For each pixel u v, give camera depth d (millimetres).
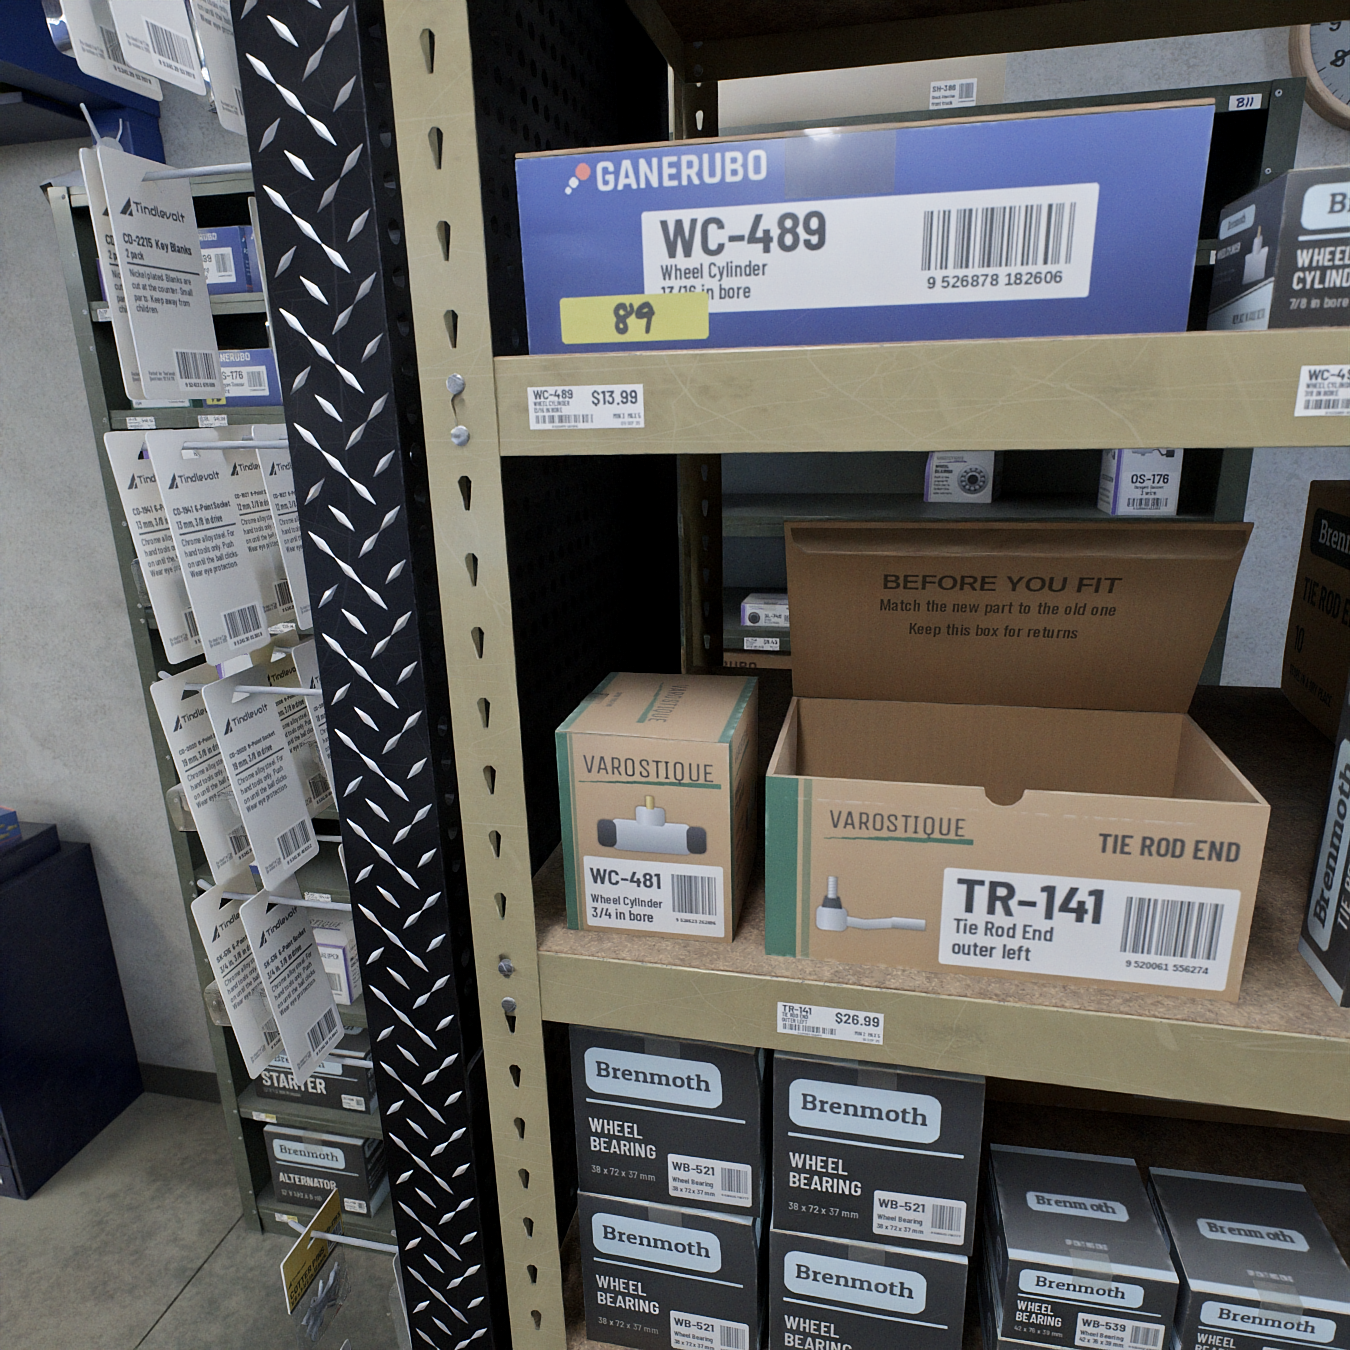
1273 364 383
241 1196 2203
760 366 427
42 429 2157
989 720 609
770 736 877
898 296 430
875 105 1323
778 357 424
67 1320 2023
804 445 433
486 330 448
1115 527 502
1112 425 402
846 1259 576
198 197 1556
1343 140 1481
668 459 1057
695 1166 587
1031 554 497
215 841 634
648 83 954
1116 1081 488
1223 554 478
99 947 2521
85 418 2124
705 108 947
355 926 563
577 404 450
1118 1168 622
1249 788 474
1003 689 597
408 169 435
